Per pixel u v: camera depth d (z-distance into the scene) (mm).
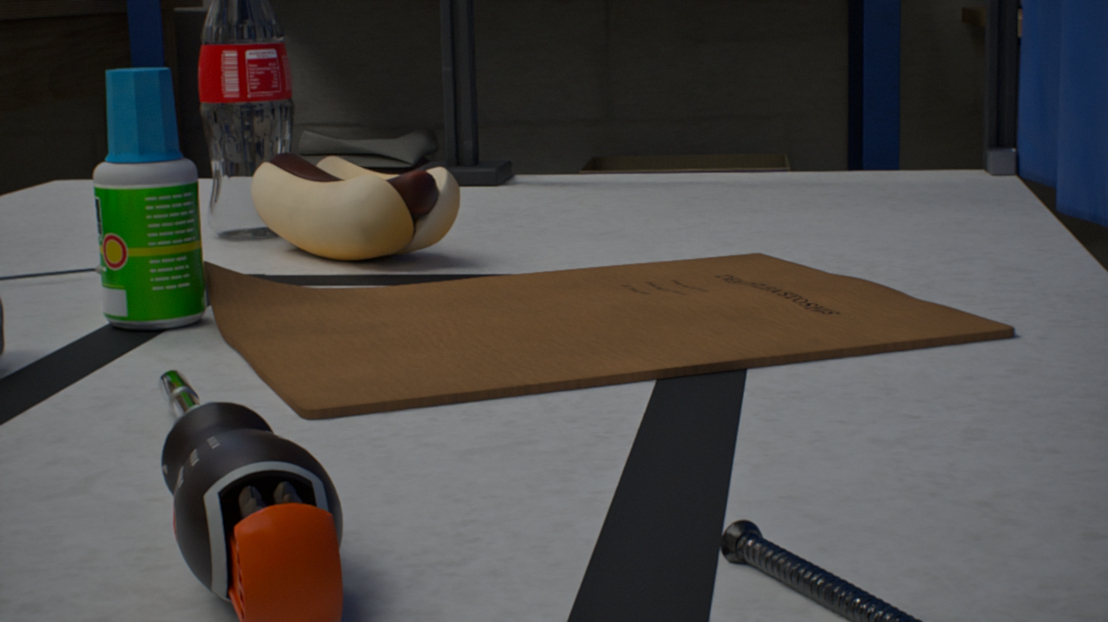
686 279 798
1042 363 632
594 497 485
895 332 674
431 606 404
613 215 1051
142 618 402
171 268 730
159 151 728
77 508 488
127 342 714
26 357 691
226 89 971
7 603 414
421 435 556
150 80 722
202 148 2293
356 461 528
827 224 990
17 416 596
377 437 555
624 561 431
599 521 464
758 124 2204
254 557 360
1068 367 625
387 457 532
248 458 395
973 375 617
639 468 512
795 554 411
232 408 470
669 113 2214
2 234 1043
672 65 2202
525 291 780
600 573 423
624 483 497
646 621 391
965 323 687
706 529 454
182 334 728
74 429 576
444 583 420
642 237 960
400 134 2259
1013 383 603
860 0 2153
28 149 2321
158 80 724
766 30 2181
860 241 925
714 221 1014
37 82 1799
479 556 438
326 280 848
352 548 447
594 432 554
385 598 410
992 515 460
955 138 2179
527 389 605
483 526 462
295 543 362
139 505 490
